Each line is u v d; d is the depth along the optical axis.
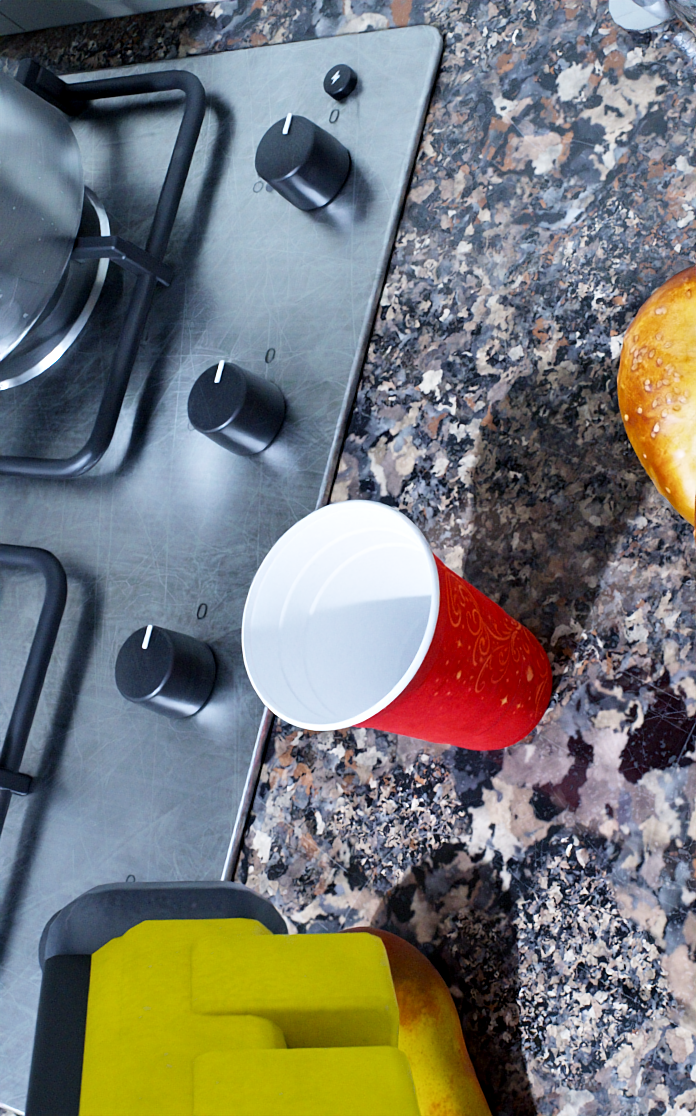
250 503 0.765
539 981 0.620
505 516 0.692
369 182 0.784
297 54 0.839
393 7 0.820
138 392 0.829
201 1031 0.088
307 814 0.702
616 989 0.603
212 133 0.857
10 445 0.871
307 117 0.821
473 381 0.722
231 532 0.766
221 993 0.090
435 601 0.563
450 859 0.657
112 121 0.905
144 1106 0.082
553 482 0.684
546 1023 0.614
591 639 0.652
